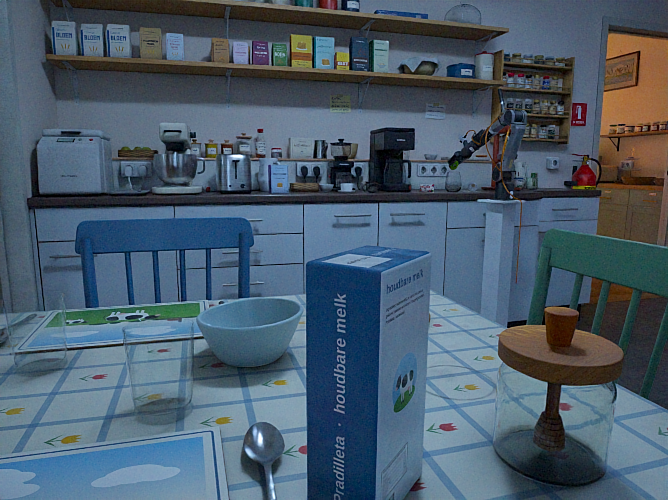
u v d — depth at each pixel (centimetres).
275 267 229.3
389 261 33.2
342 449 33.8
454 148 308.7
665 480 39.7
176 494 37.6
